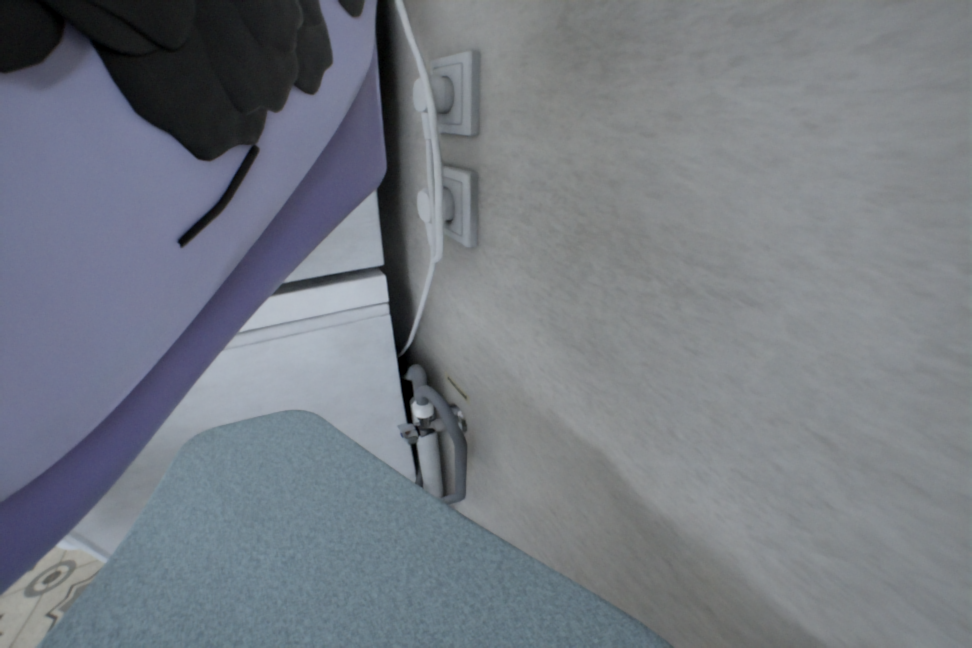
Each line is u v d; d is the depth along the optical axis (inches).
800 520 6.99
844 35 4.56
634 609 13.13
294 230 2.17
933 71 4.08
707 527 9.25
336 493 10.03
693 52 6.24
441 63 13.15
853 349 5.60
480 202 14.62
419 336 26.04
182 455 10.73
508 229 13.57
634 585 12.75
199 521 8.86
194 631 6.74
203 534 8.56
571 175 10.19
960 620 5.35
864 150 4.74
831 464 6.27
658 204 8.20
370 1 2.07
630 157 8.39
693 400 8.86
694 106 6.66
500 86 11.40
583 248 10.70
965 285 4.31
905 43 4.19
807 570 7.06
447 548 8.75
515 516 20.91
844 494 6.16
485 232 14.96
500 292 15.31
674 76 6.74
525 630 7.03
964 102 3.97
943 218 4.30
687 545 10.02
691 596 10.30
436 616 7.27
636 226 8.92
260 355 19.98
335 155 2.40
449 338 21.41
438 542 8.89
